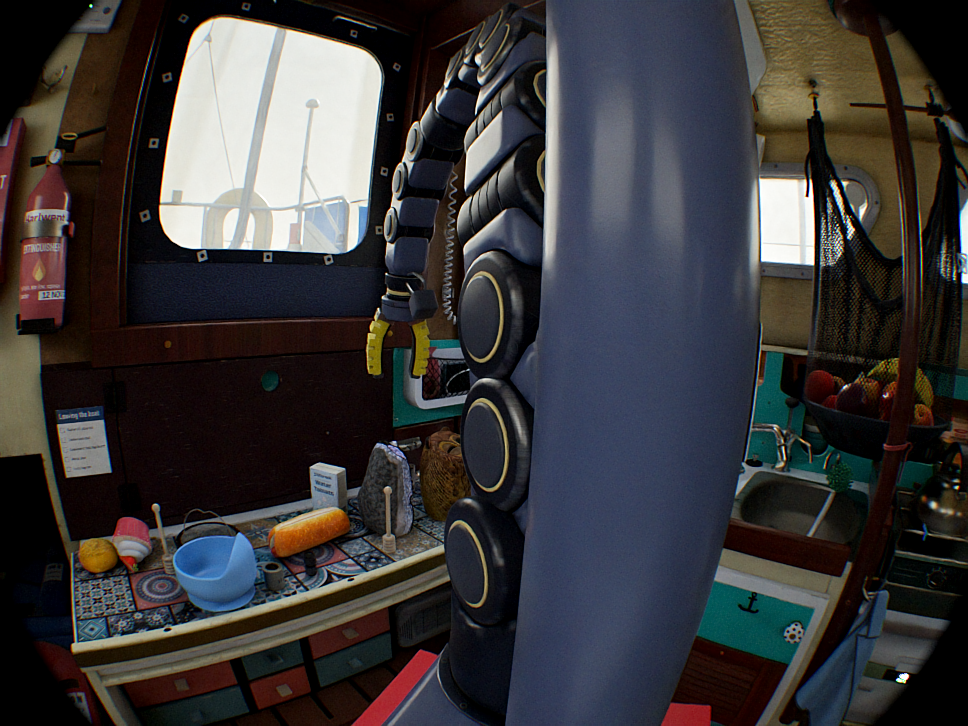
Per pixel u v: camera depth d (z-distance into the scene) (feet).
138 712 1.374
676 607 0.294
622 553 0.289
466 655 0.679
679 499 0.279
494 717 0.652
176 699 1.558
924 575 1.618
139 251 2.025
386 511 2.284
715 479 0.283
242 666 1.876
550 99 0.313
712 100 0.246
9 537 2.643
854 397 2.088
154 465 2.080
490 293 0.652
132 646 1.150
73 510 1.704
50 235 1.363
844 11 1.346
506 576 0.597
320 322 2.739
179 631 1.316
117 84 1.563
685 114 0.247
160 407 2.094
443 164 1.584
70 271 1.660
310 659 2.161
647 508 0.281
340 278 2.999
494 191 0.694
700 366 0.267
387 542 2.282
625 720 0.309
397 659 2.614
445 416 3.628
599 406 0.289
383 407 3.175
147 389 2.031
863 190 2.534
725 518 0.303
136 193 1.944
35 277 1.341
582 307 0.293
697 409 0.271
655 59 0.244
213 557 1.842
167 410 2.125
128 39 1.512
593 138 0.275
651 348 0.270
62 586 2.326
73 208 1.606
